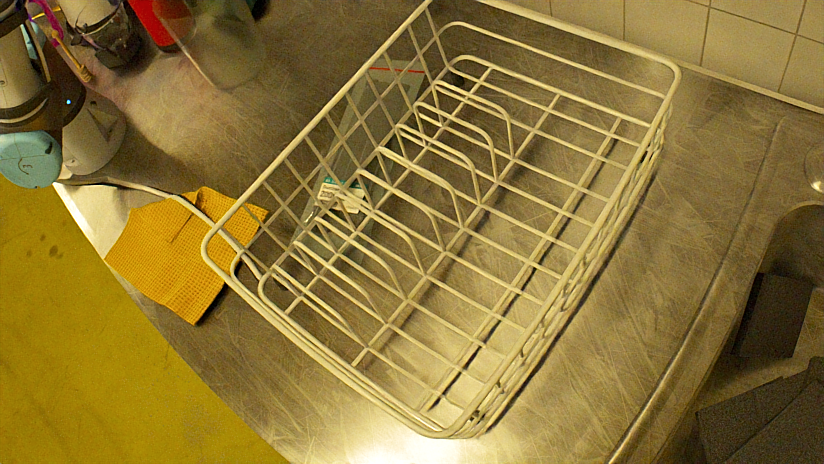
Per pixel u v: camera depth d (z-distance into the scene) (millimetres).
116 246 604
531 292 502
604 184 571
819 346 498
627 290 481
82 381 1244
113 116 735
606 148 602
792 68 554
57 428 1104
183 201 622
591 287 492
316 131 696
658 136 514
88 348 1336
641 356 429
